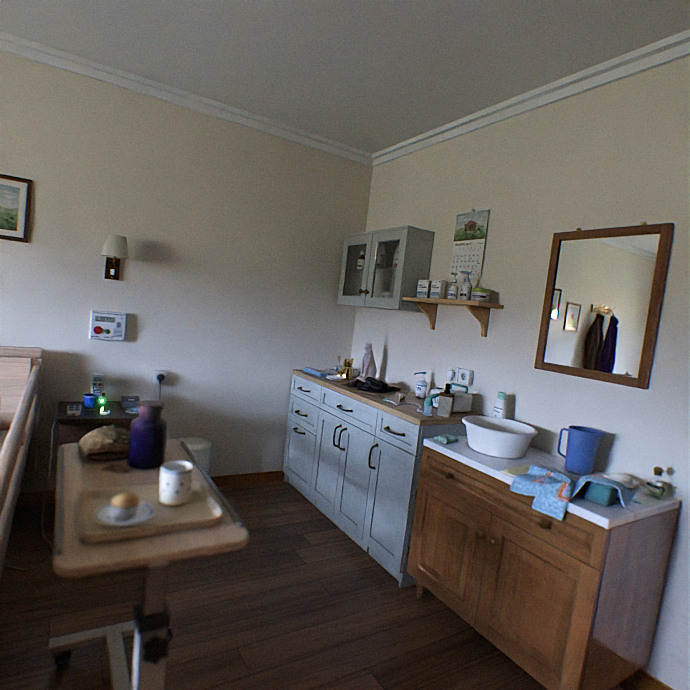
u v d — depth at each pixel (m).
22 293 2.504
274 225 3.217
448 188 2.846
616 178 1.961
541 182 2.280
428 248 2.919
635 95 1.907
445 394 2.306
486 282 2.546
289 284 3.332
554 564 1.555
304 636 1.846
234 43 2.177
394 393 2.850
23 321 2.522
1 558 1.051
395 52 2.103
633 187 1.898
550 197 2.232
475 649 1.879
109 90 2.596
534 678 1.588
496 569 1.758
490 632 1.760
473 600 1.842
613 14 1.671
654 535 1.596
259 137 3.083
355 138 3.219
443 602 2.180
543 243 2.252
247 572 2.243
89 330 2.699
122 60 2.453
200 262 2.986
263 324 3.266
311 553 2.490
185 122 2.830
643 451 1.808
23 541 2.260
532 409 2.251
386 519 2.366
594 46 1.875
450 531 1.974
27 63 2.383
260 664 1.672
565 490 1.546
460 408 2.422
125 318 2.754
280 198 3.215
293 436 3.342
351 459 2.676
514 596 1.682
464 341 2.661
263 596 2.071
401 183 3.256
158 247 2.841
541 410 2.209
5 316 2.476
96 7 1.993
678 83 1.767
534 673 1.589
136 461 1.382
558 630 1.529
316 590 2.163
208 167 2.936
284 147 3.183
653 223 1.824
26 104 2.405
